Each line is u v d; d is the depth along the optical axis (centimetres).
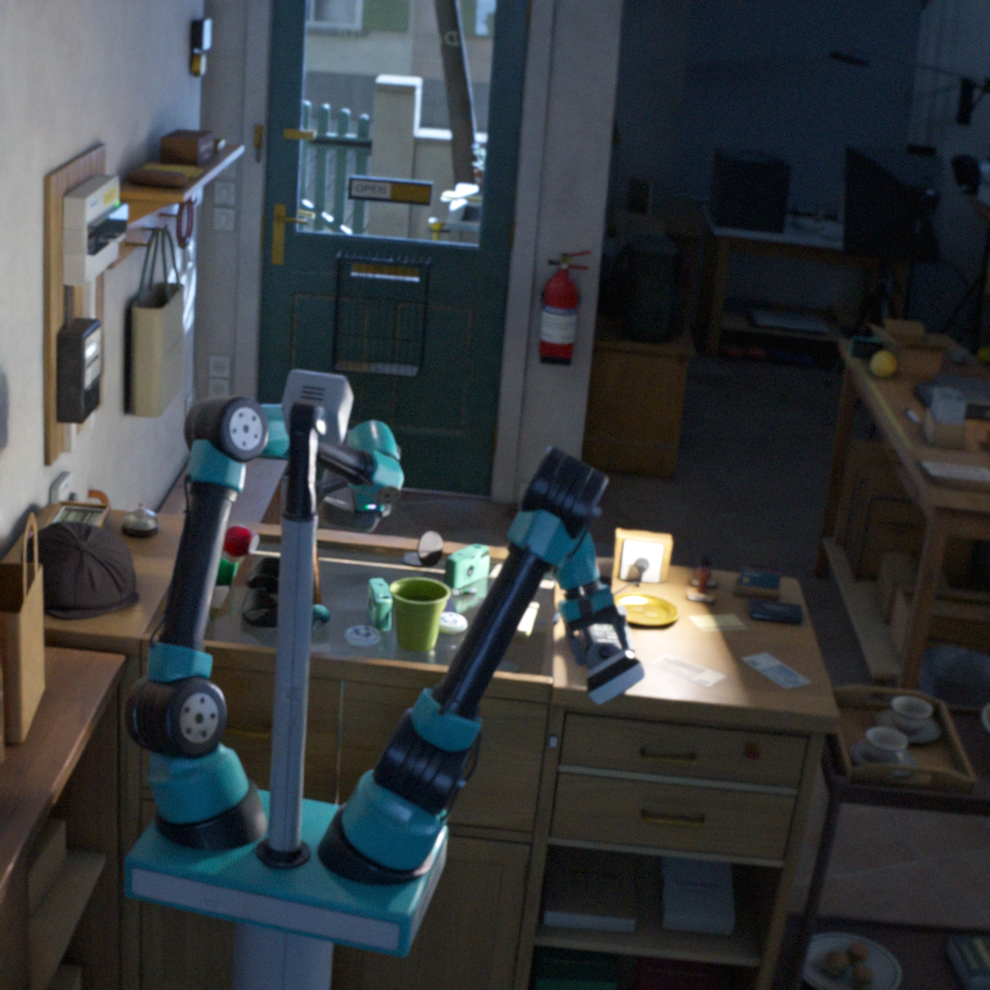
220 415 272.7
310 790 328.6
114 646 322.7
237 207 633.9
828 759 331.0
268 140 622.3
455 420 654.4
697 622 338.4
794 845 316.7
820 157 881.4
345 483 313.0
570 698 310.3
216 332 654.7
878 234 732.5
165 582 345.6
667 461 695.1
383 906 259.3
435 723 256.2
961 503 432.8
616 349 677.0
